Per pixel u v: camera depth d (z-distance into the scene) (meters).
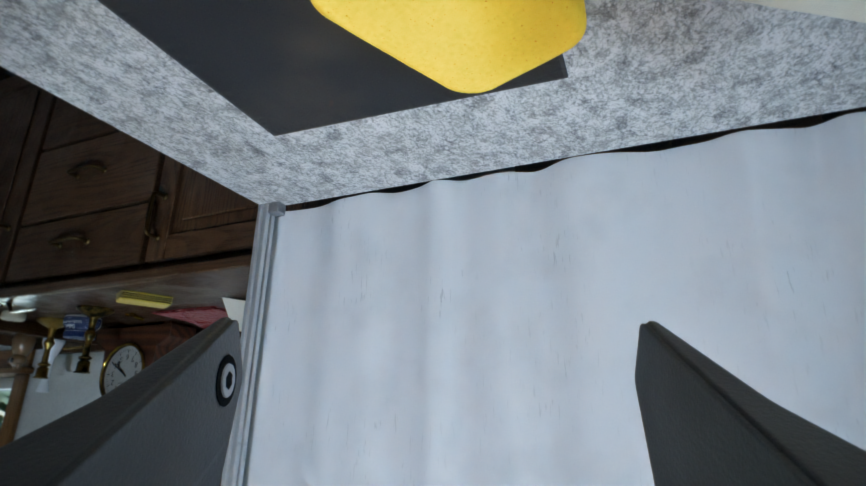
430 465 0.656
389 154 0.705
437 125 0.637
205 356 0.083
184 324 1.598
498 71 0.462
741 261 0.605
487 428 0.652
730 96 0.577
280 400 0.785
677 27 0.480
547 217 0.714
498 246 0.717
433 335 0.705
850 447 0.061
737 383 0.074
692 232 0.641
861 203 0.577
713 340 0.597
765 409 0.068
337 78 0.550
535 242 0.714
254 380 0.784
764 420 0.066
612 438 0.591
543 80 0.550
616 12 0.464
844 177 0.595
